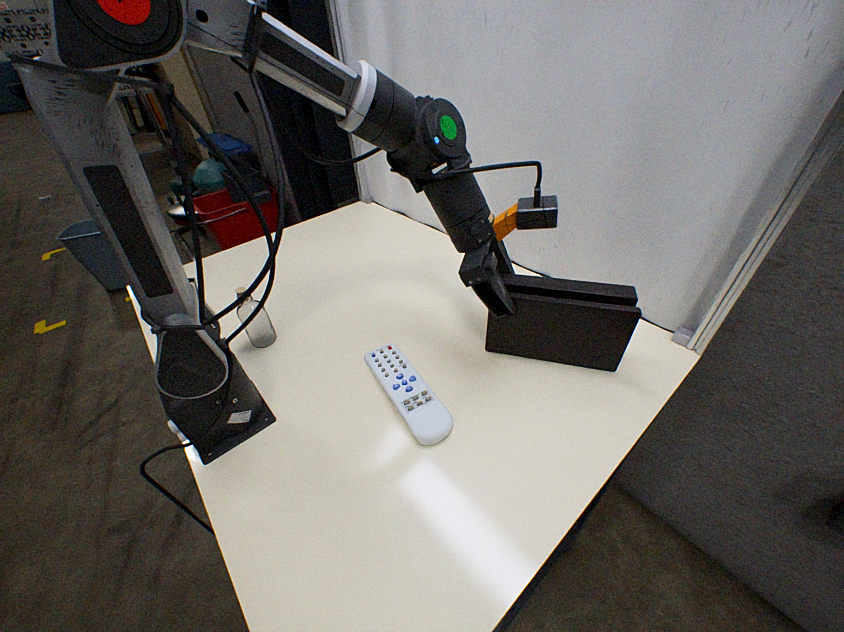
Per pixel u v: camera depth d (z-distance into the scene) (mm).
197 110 4078
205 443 408
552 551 317
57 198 3775
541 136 531
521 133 558
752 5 325
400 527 340
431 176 366
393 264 718
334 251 779
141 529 1101
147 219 274
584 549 975
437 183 376
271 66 264
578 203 540
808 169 329
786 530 750
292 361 524
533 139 545
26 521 1146
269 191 2287
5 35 3290
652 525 1008
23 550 1079
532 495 354
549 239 607
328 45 1865
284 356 534
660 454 918
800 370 607
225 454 414
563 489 356
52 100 218
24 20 3316
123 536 1089
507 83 539
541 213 373
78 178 243
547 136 524
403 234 818
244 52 253
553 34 457
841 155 468
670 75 386
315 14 1764
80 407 1502
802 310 569
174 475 1232
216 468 401
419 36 618
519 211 378
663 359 476
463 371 485
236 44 244
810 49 309
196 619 918
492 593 296
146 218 274
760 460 727
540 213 373
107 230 266
